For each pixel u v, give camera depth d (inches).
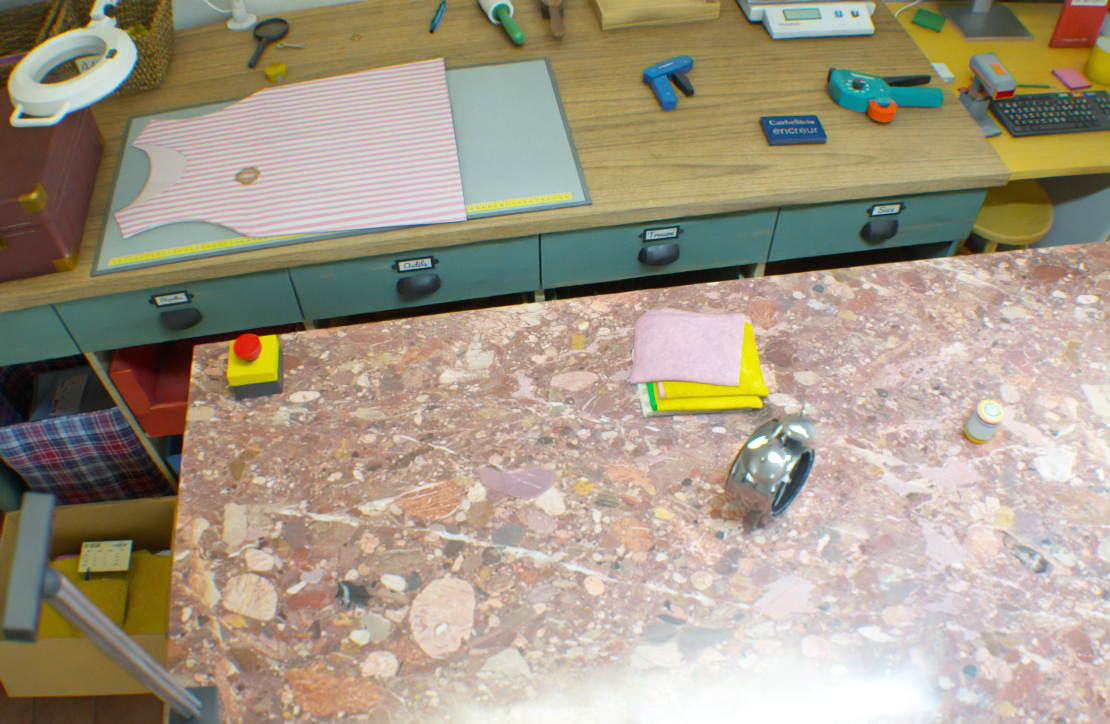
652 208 59.99
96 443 74.99
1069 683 39.29
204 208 59.82
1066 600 41.98
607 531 44.96
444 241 59.15
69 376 79.04
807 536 44.66
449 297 64.65
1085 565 43.13
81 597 28.80
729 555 44.09
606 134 64.62
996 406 46.61
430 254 60.96
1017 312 53.78
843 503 45.78
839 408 49.43
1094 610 41.55
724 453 47.71
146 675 33.52
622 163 62.63
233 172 62.10
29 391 83.16
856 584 42.99
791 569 43.57
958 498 45.81
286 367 51.27
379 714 39.21
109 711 72.11
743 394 49.12
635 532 44.92
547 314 53.62
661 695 39.81
